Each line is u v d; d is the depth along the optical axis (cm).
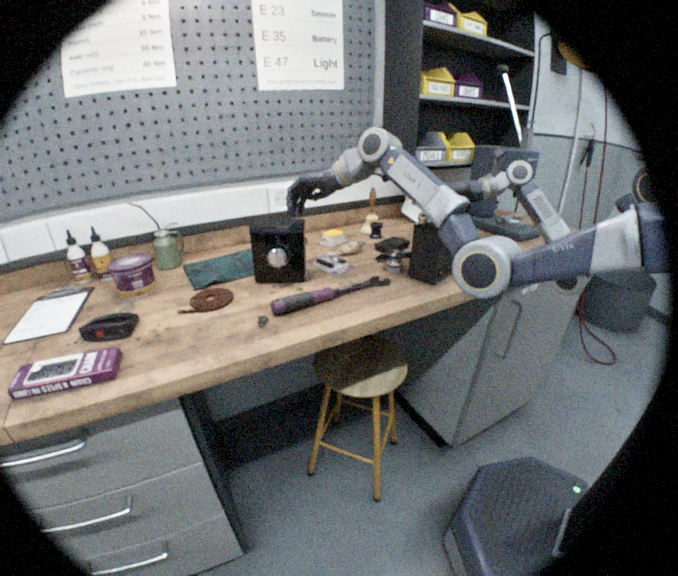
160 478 61.9
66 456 50.2
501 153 71.7
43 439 46.9
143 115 81.3
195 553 79.6
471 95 103.4
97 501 57.4
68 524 52.8
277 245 76.1
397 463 129.0
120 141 81.6
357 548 100.4
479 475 97.3
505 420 144.2
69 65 67.3
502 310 92.0
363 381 95.9
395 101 104.7
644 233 29.5
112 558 66.8
